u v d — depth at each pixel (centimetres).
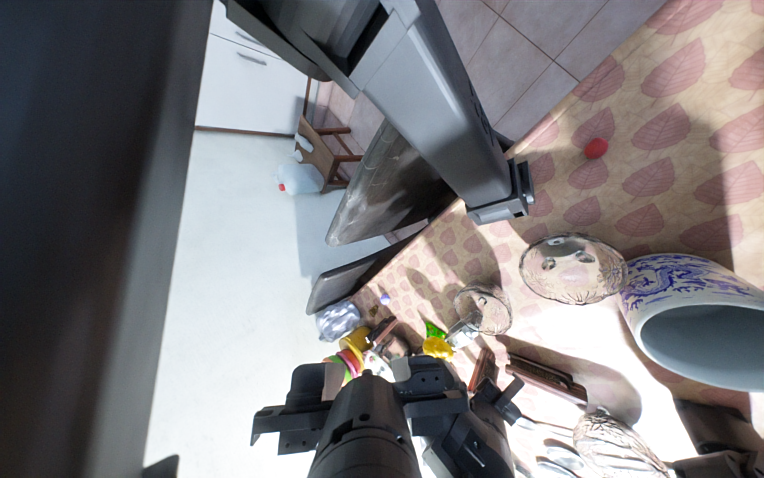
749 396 24.2
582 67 66.6
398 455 7.5
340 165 167.2
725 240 21.3
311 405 14.4
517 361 41.9
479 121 14.3
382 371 63.7
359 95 129.0
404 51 10.0
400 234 150.7
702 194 21.2
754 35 16.9
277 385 71.8
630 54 21.0
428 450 19.3
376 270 87.0
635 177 23.8
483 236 38.4
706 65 18.6
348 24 9.3
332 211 135.3
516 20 72.4
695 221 22.1
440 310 53.4
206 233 87.1
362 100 128.9
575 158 26.4
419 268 52.8
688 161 21.1
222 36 90.9
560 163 27.6
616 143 23.8
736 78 18.0
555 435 44.2
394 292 64.1
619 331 30.1
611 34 60.7
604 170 25.2
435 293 52.3
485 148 15.4
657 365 28.6
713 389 25.9
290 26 9.2
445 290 49.7
